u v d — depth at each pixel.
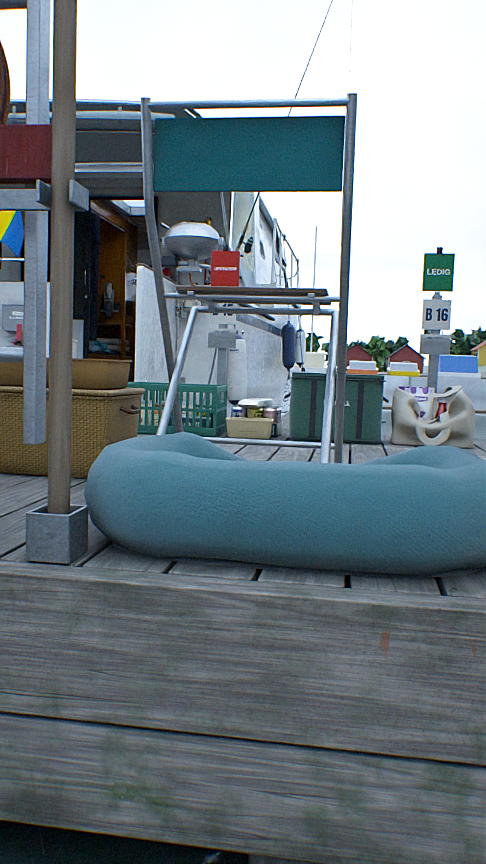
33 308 1.098
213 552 0.999
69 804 0.973
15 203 1.030
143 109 1.490
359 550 0.956
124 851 1.072
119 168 6.852
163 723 0.939
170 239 4.266
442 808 0.896
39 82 1.072
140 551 1.041
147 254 10.250
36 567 0.980
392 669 0.888
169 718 0.937
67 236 0.990
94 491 1.059
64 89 0.970
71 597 0.944
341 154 1.473
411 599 0.898
